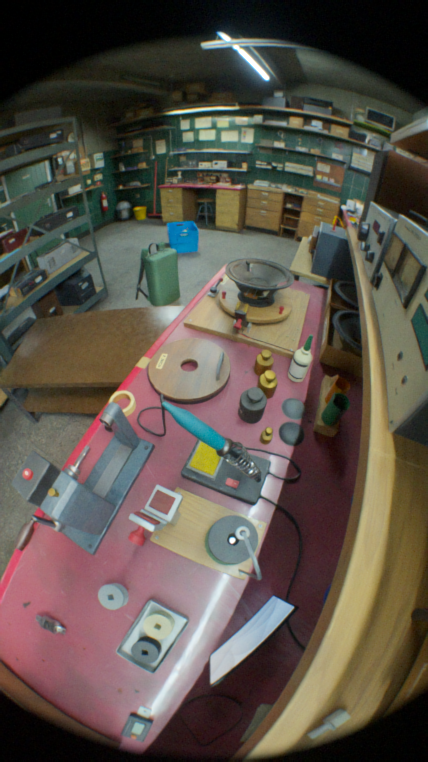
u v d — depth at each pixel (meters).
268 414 0.544
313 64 0.738
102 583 0.331
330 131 1.966
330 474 0.459
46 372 1.142
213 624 0.299
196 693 0.208
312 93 1.471
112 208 4.112
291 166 2.664
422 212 0.364
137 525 0.401
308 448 0.495
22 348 1.266
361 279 0.371
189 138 2.811
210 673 0.195
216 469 0.441
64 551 0.356
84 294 2.049
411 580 0.112
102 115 2.253
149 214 4.198
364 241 0.432
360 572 0.125
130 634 0.276
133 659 0.238
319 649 0.095
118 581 0.336
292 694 0.074
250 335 0.670
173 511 0.275
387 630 0.092
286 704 0.068
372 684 0.063
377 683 0.062
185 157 3.166
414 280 0.177
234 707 0.185
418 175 0.290
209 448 0.459
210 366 0.595
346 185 2.630
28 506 1.122
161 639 0.276
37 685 0.152
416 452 0.177
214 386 0.559
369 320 0.292
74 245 1.649
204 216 4.120
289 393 0.578
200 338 0.686
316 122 1.838
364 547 0.136
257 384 0.593
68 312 2.045
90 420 1.487
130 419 0.532
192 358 0.610
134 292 2.374
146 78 1.359
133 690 0.201
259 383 0.548
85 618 0.284
